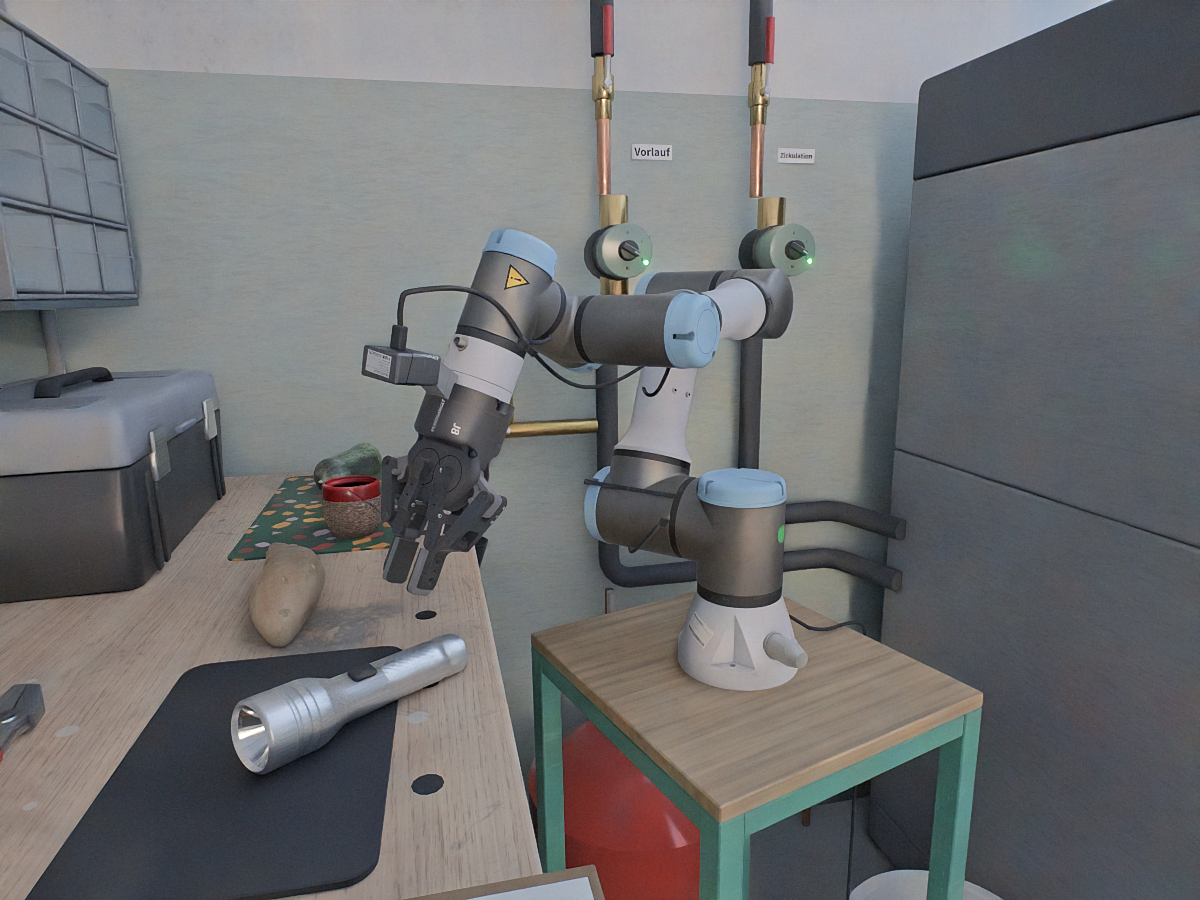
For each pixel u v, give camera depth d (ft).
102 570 2.345
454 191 4.174
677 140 4.391
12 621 2.176
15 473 2.217
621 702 2.405
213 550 2.760
